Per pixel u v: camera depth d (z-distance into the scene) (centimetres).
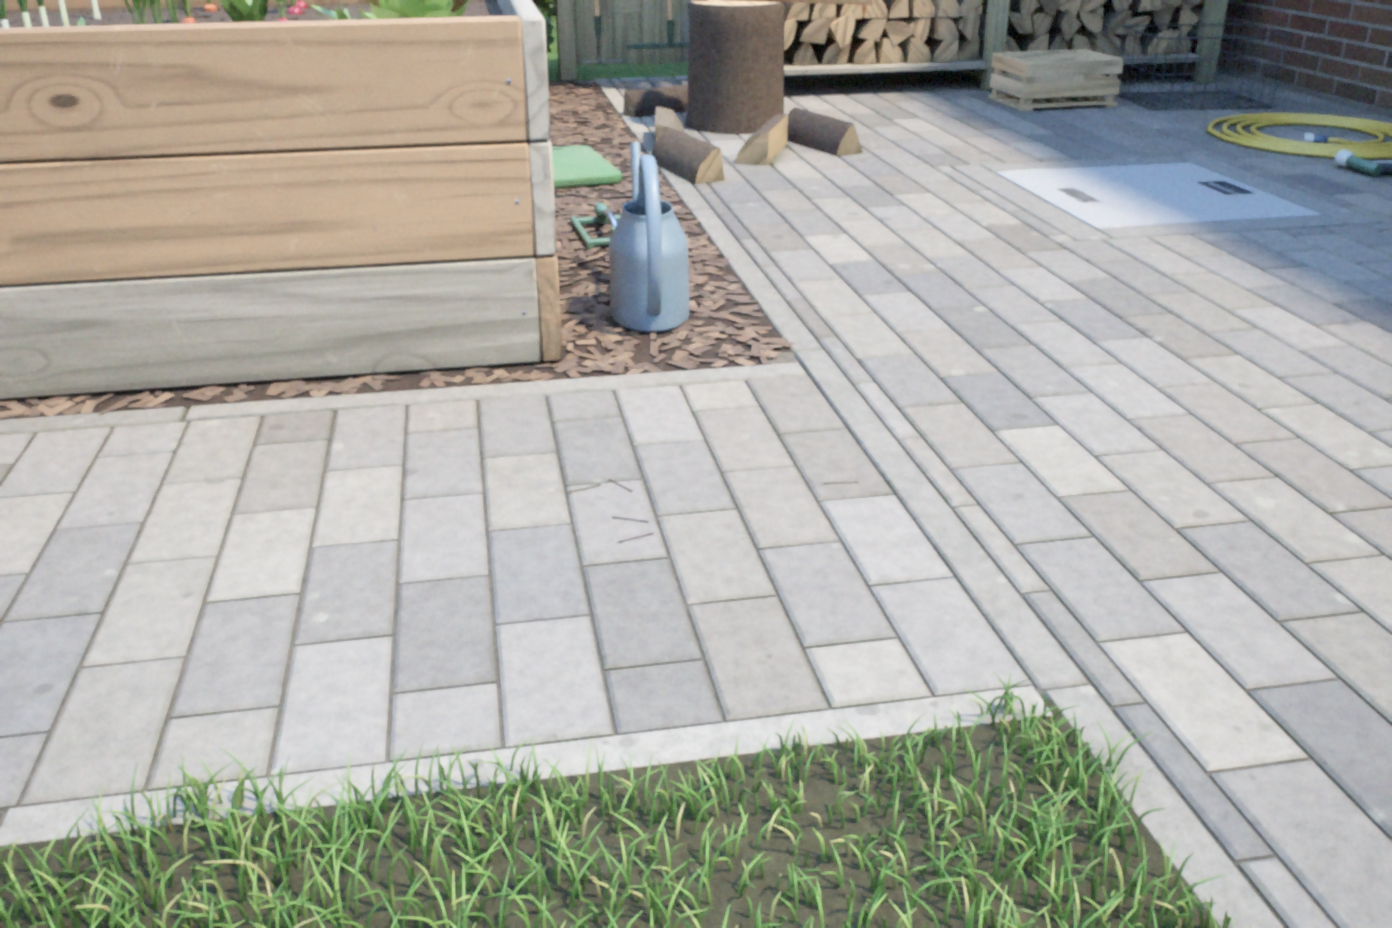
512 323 206.4
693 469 173.8
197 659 132.7
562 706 125.0
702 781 110.5
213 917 97.9
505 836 107.5
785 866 105.1
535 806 111.9
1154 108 422.3
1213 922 94.7
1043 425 187.5
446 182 194.4
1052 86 420.3
